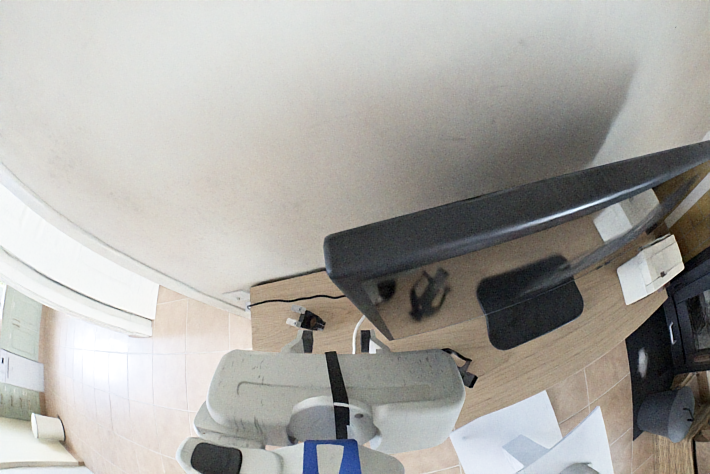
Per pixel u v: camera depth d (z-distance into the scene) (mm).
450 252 108
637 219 148
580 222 110
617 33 131
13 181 162
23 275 493
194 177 324
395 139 331
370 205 460
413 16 186
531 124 320
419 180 417
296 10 172
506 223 102
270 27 181
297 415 140
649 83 177
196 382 1103
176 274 581
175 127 248
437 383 161
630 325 357
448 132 329
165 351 1226
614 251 275
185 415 1023
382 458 97
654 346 531
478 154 375
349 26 193
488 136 340
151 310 1331
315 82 243
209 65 199
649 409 350
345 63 228
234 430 134
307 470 84
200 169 315
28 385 1044
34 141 155
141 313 1243
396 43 213
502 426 717
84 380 1259
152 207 354
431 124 314
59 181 235
